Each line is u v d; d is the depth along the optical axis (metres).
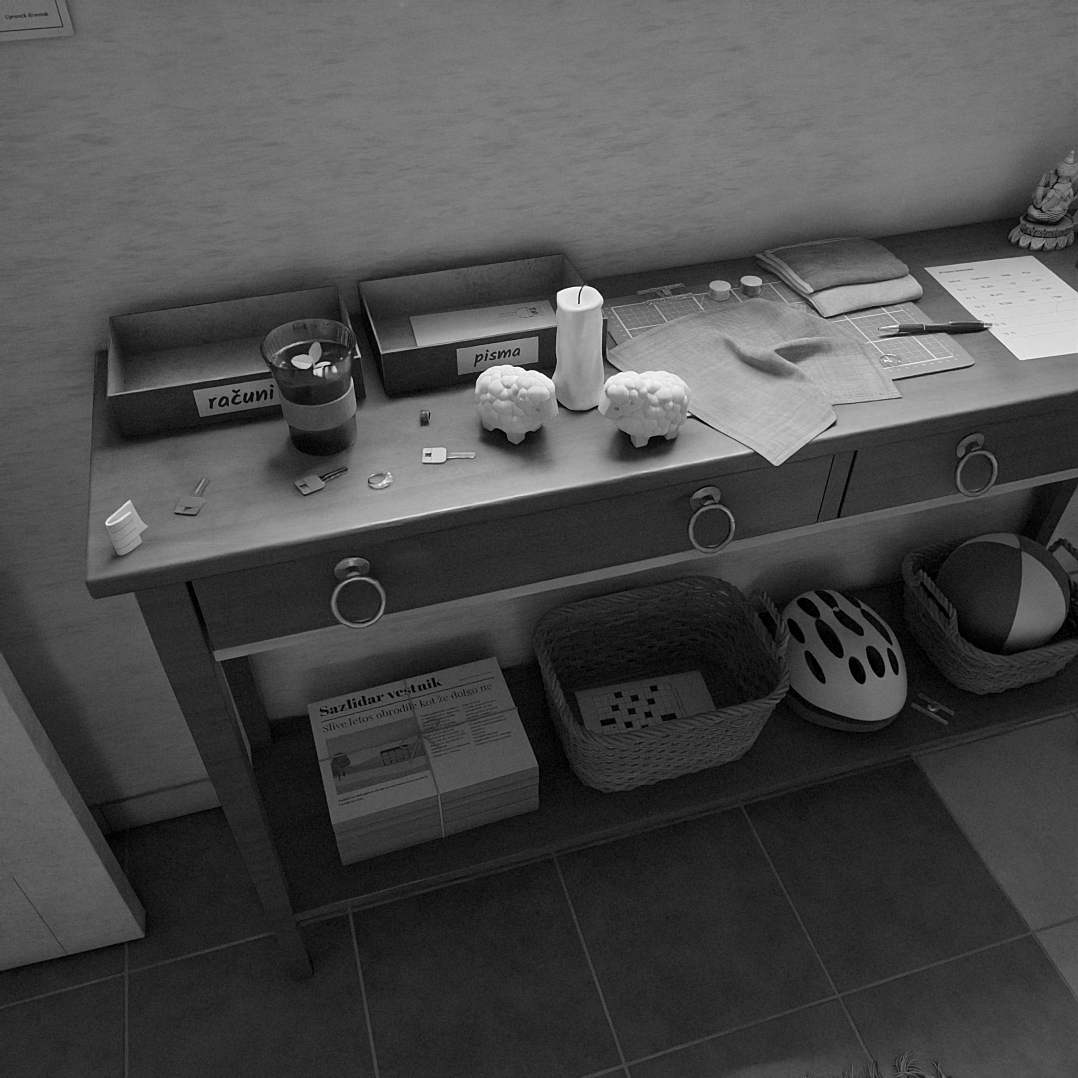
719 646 1.618
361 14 0.948
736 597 1.547
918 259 1.247
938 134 1.221
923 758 1.751
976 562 1.570
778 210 1.227
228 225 1.044
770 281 1.199
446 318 1.129
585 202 1.144
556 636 1.543
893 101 1.174
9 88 0.905
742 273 1.219
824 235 1.271
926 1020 1.427
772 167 1.185
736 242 1.240
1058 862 1.607
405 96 1.009
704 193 1.181
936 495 1.136
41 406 1.116
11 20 0.868
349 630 1.007
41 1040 1.402
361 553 0.940
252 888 1.569
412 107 1.019
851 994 1.453
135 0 0.888
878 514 1.131
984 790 1.705
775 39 1.082
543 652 1.401
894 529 1.719
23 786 1.211
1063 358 1.084
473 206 1.108
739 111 1.126
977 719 1.579
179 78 0.939
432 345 1.007
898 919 1.536
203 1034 1.409
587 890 1.569
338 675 1.553
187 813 1.658
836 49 1.110
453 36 0.985
